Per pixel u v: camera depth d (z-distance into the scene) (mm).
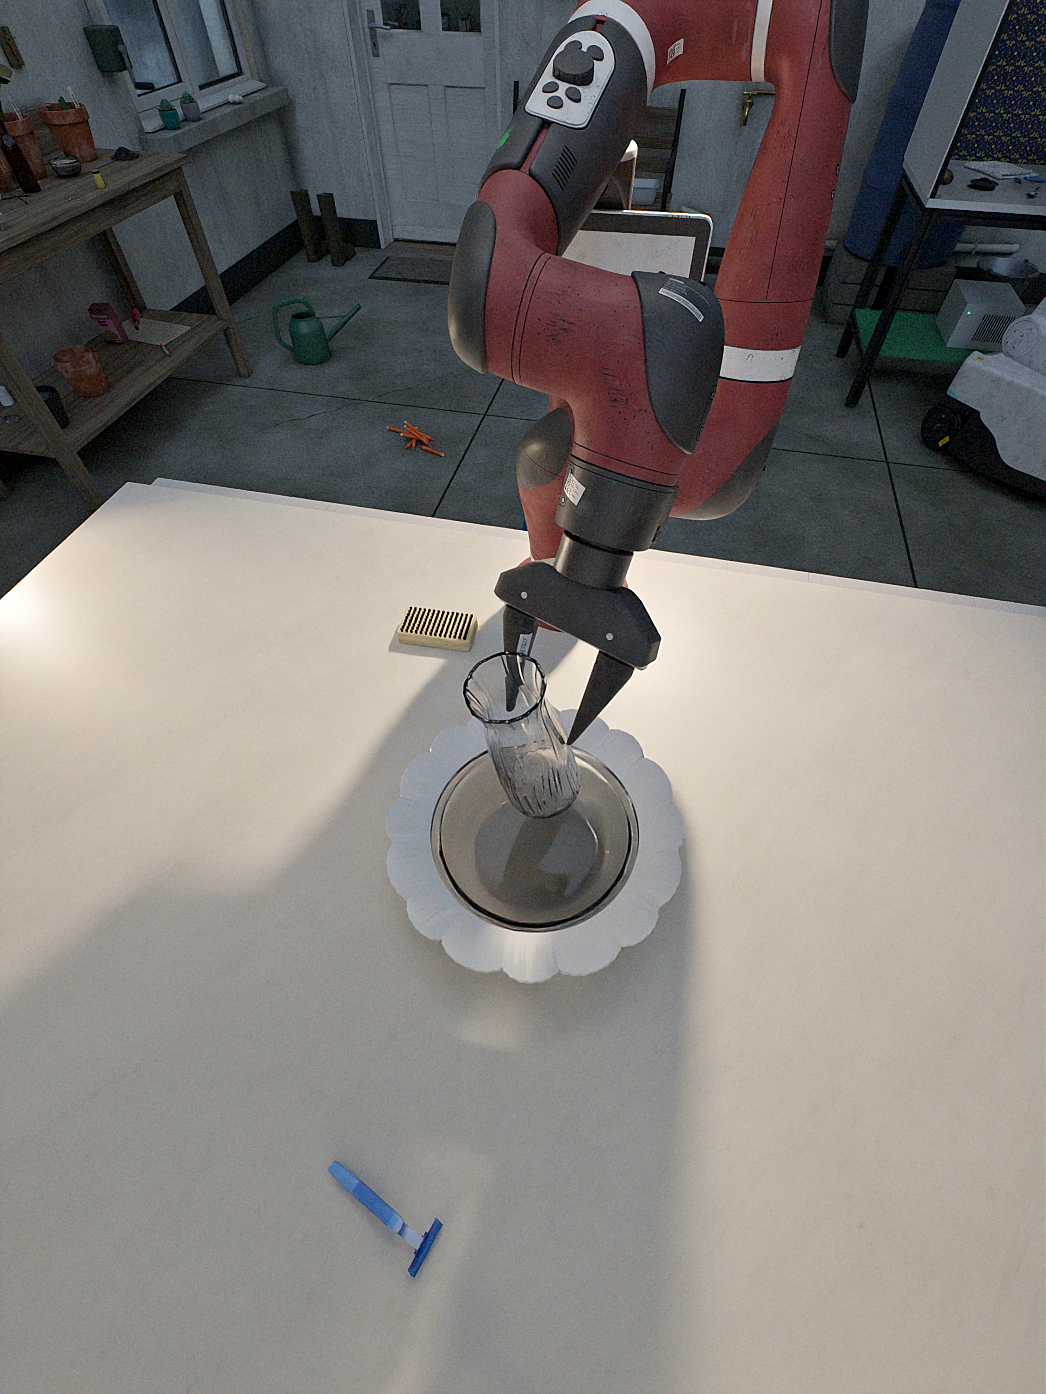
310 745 905
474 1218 584
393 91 3726
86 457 2673
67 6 2474
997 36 1994
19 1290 552
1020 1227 582
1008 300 2716
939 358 2767
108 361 2654
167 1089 645
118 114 2763
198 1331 537
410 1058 663
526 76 3421
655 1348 532
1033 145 2576
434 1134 623
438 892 696
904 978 714
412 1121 629
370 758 892
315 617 1063
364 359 3242
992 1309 548
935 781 873
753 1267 564
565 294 410
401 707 947
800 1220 584
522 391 3043
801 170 567
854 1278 560
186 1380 519
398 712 942
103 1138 619
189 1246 571
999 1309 548
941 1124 630
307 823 829
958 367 3220
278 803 847
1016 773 882
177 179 2490
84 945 732
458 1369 524
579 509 465
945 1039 677
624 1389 517
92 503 2379
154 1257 566
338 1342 533
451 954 646
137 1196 592
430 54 3556
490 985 708
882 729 927
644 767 789
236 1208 587
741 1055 666
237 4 3345
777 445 2758
